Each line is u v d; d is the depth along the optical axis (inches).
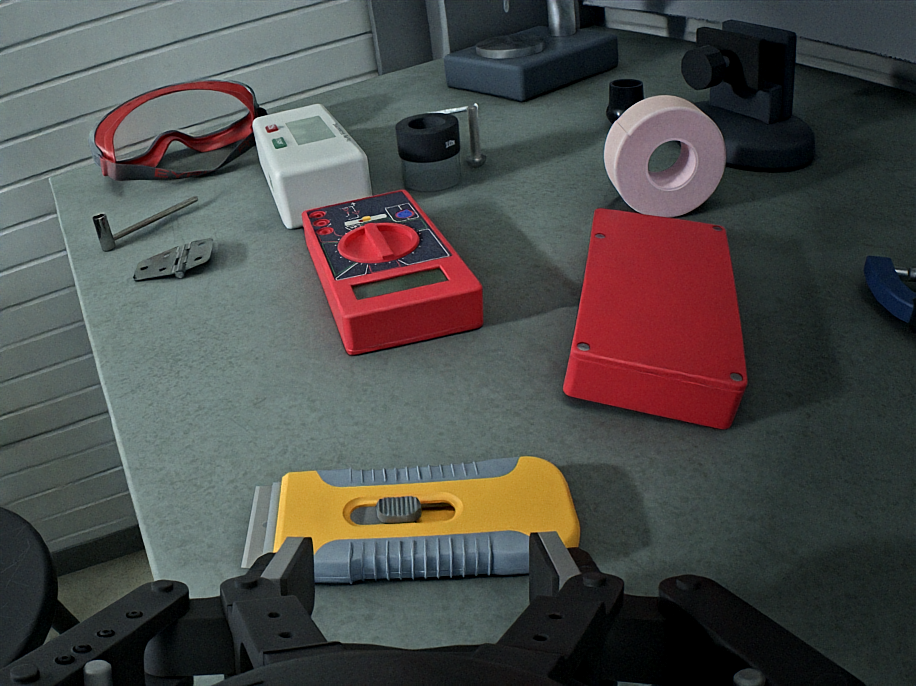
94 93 37.21
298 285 15.48
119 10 35.73
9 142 37.42
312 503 9.11
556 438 9.26
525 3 31.18
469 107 17.84
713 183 12.54
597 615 3.67
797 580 5.73
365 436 10.64
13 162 37.80
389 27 38.04
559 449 9.06
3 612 23.18
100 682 4.15
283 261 16.69
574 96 21.49
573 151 17.70
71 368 43.58
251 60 38.18
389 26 38.02
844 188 11.84
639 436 8.68
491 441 9.67
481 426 10.01
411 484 8.86
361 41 38.95
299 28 37.96
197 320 15.32
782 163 13.21
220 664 5.34
